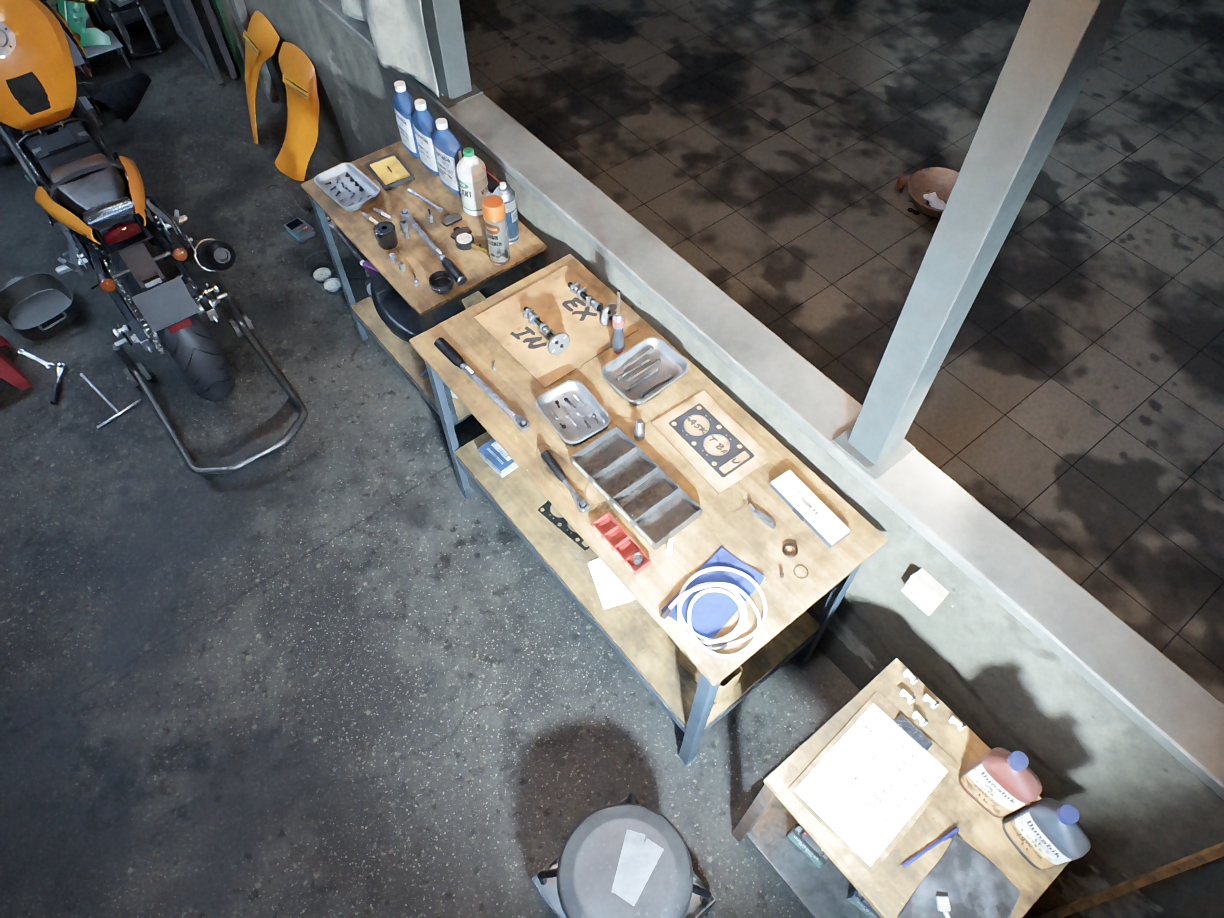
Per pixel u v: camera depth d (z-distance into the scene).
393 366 3.294
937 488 1.946
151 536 2.858
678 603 1.872
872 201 3.893
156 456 3.040
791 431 2.123
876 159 4.069
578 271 2.470
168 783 2.411
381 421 3.143
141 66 4.414
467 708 2.545
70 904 2.236
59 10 4.181
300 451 3.062
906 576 2.059
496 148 2.629
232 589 2.753
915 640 2.182
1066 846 1.593
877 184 3.963
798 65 4.512
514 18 4.733
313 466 3.026
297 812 2.373
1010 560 1.843
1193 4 4.929
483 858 2.314
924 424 3.174
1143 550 2.885
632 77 4.426
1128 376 3.322
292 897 2.253
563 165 2.587
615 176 3.967
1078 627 1.757
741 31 4.692
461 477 2.844
